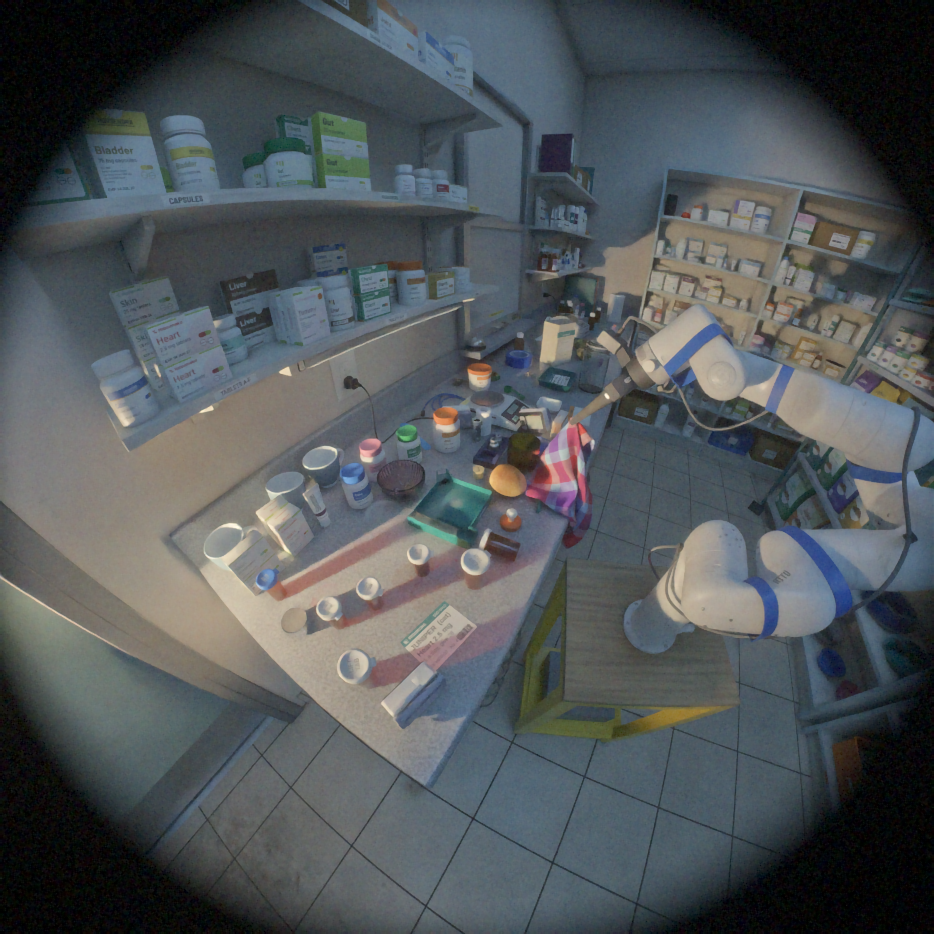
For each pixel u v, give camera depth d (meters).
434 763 0.316
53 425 0.276
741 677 1.003
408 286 0.648
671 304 2.049
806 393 0.306
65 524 0.310
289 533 0.549
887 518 0.252
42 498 0.277
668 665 0.500
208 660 0.588
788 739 0.768
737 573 0.328
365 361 0.834
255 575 0.488
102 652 0.427
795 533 0.314
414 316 0.679
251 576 0.481
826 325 1.342
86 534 0.340
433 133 0.634
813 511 1.276
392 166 0.630
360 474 0.637
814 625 0.243
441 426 0.795
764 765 0.723
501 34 0.682
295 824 0.671
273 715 0.839
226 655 0.649
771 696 0.911
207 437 0.510
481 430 0.893
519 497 0.712
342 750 0.887
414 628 0.474
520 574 0.555
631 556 1.587
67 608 0.314
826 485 1.203
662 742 0.869
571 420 0.624
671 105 1.278
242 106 0.319
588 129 1.605
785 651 1.046
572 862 0.608
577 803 0.748
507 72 0.798
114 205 0.176
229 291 0.403
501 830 0.698
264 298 0.460
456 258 1.018
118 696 0.458
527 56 0.844
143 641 0.439
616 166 1.682
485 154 0.910
